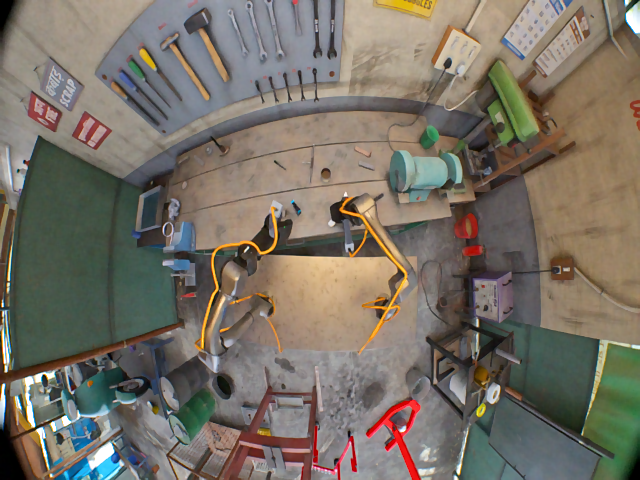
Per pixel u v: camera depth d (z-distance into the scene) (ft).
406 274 1.198
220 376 4.503
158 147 2.428
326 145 2.850
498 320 2.892
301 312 2.572
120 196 2.531
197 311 4.938
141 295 3.112
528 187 2.454
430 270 5.248
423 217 2.651
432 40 1.541
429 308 4.855
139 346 3.274
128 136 1.705
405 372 4.660
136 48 0.720
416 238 5.433
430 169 2.017
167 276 4.471
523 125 1.207
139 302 2.979
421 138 2.864
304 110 2.937
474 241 5.015
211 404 4.016
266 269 2.677
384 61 2.024
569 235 1.240
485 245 4.419
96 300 1.471
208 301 5.022
